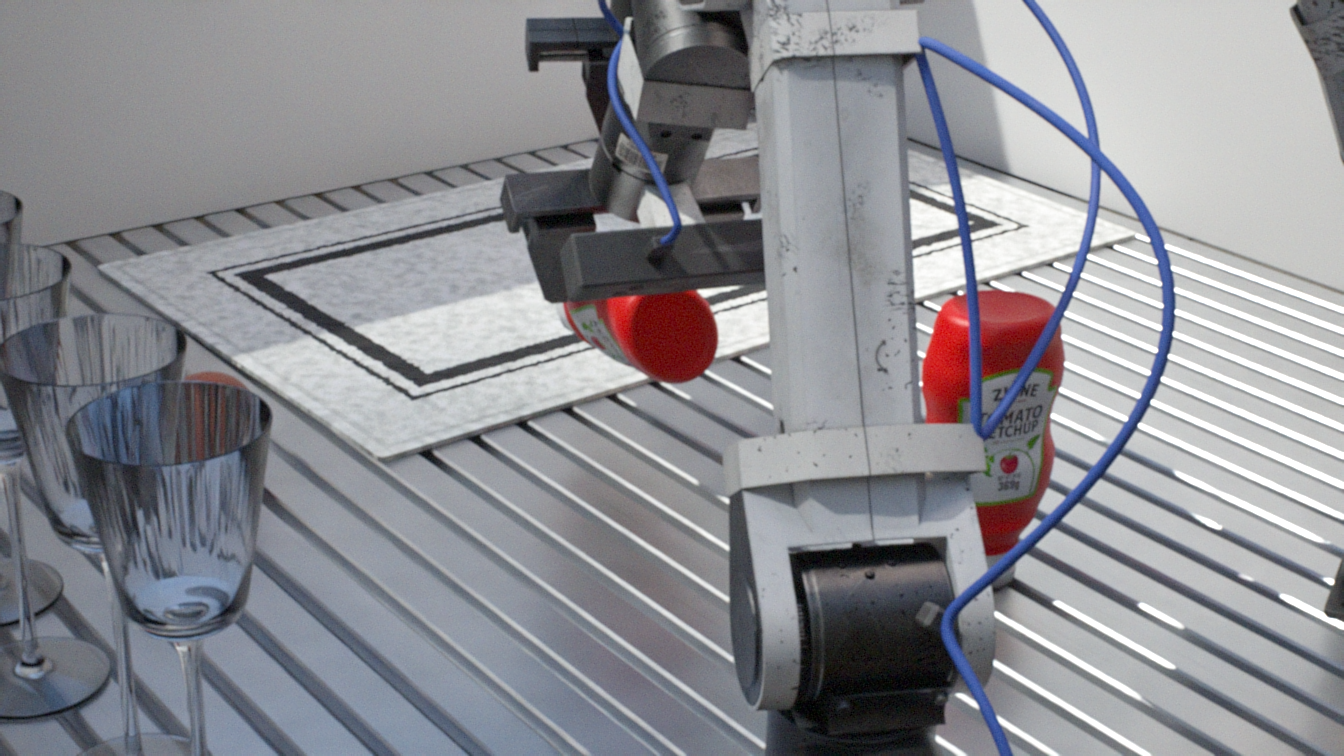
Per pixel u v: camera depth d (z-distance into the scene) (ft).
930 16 5.674
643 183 3.428
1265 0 4.752
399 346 4.276
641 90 3.156
